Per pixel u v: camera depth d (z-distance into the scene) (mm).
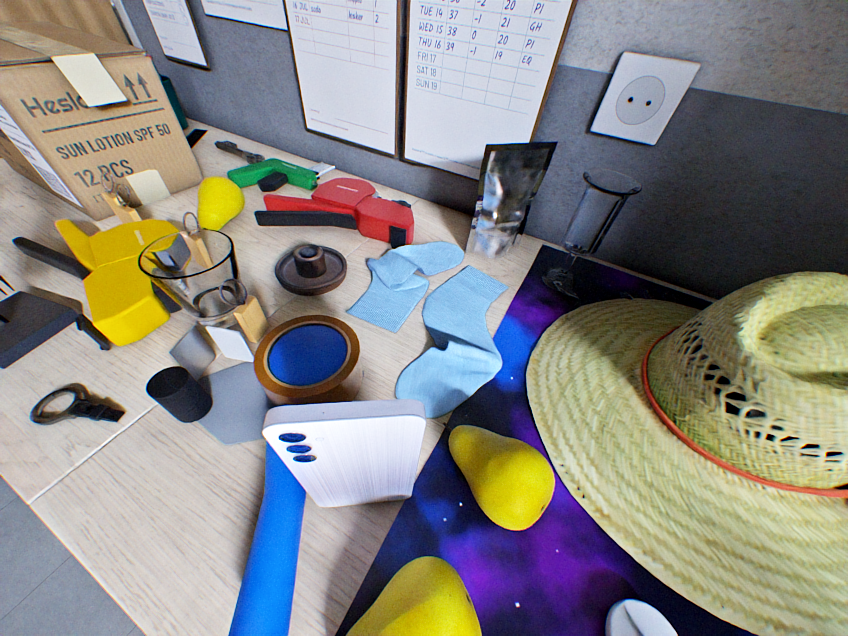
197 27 652
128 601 218
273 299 420
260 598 191
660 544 254
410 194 652
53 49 420
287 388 278
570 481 287
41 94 405
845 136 337
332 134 633
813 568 239
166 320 380
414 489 277
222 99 744
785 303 246
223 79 705
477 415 329
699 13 333
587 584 242
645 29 358
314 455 169
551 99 439
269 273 454
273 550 207
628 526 263
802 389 211
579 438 304
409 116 534
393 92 523
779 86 337
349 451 173
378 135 585
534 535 261
